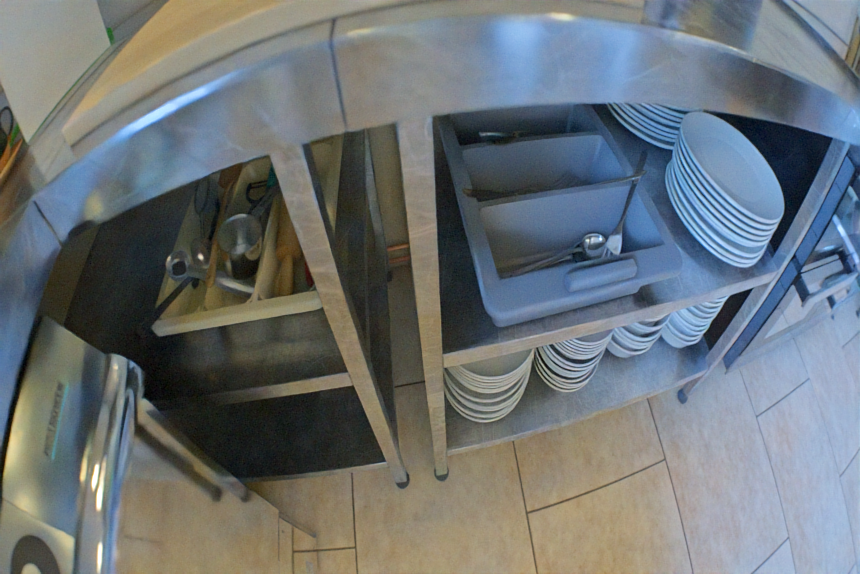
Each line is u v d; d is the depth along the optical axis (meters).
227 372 0.523
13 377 0.151
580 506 0.872
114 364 0.254
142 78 0.197
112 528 0.200
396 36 0.198
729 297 0.894
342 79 0.210
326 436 0.827
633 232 0.539
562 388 0.806
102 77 0.230
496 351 0.535
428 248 0.373
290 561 0.648
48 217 0.200
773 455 0.822
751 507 0.766
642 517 0.830
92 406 0.229
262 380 0.514
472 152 0.582
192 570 0.334
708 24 0.226
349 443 0.817
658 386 0.822
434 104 0.233
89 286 0.653
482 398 0.728
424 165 0.306
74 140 0.202
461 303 0.559
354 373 0.513
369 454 0.803
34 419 0.169
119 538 0.205
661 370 0.842
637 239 0.530
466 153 0.582
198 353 0.542
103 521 0.194
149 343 0.558
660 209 0.638
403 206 1.132
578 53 0.216
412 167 0.306
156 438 0.322
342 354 0.477
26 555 0.123
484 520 0.881
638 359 0.864
